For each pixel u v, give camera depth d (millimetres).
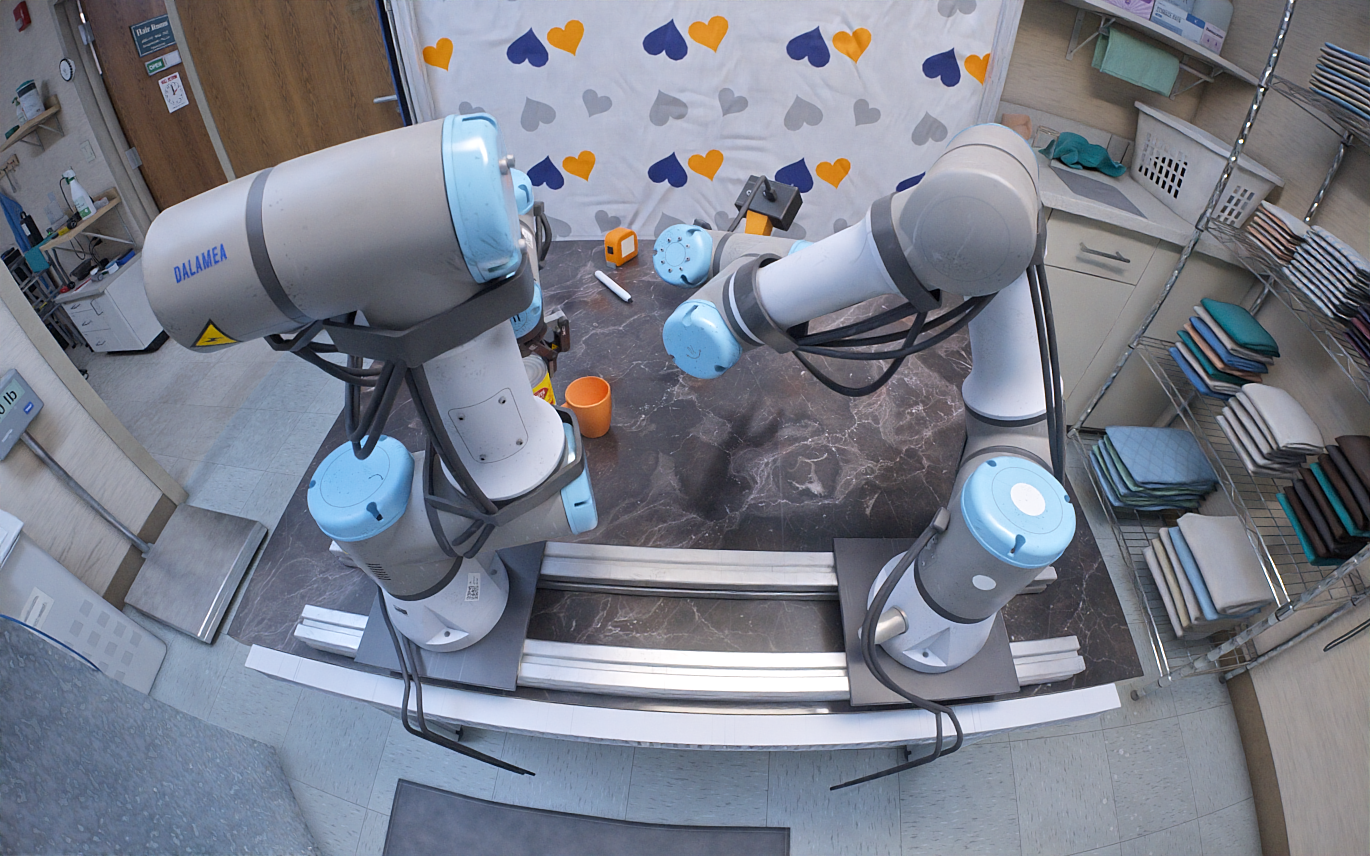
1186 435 1279
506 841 884
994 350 358
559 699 468
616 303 911
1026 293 321
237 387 1850
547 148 922
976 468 379
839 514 616
